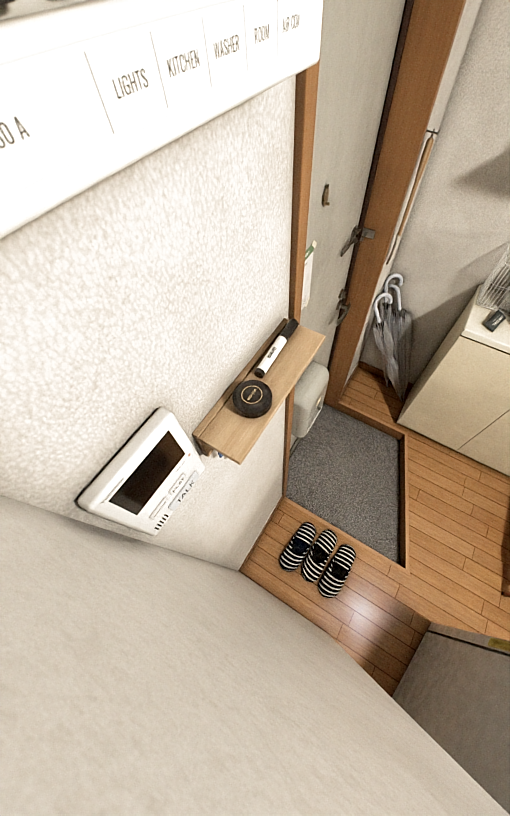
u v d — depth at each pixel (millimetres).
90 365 250
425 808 185
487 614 1499
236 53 168
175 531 576
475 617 1494
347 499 1895
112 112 129
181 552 660
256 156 312
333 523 1825
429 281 1539
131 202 219
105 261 222
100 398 275
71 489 293
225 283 364
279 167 355
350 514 1849
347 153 785
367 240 1176
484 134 1043
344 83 622
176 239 270
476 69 941
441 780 269
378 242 1159
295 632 648
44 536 208
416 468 1891
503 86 938
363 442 2088
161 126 150
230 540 1063
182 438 388
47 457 253
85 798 67
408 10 698
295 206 417
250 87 187
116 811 69
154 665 143
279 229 418
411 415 1873
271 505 1583
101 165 135
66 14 104
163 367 333
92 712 92
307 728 190
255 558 1651
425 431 1917
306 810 112
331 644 979
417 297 1638
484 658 1009
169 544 578
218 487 684
